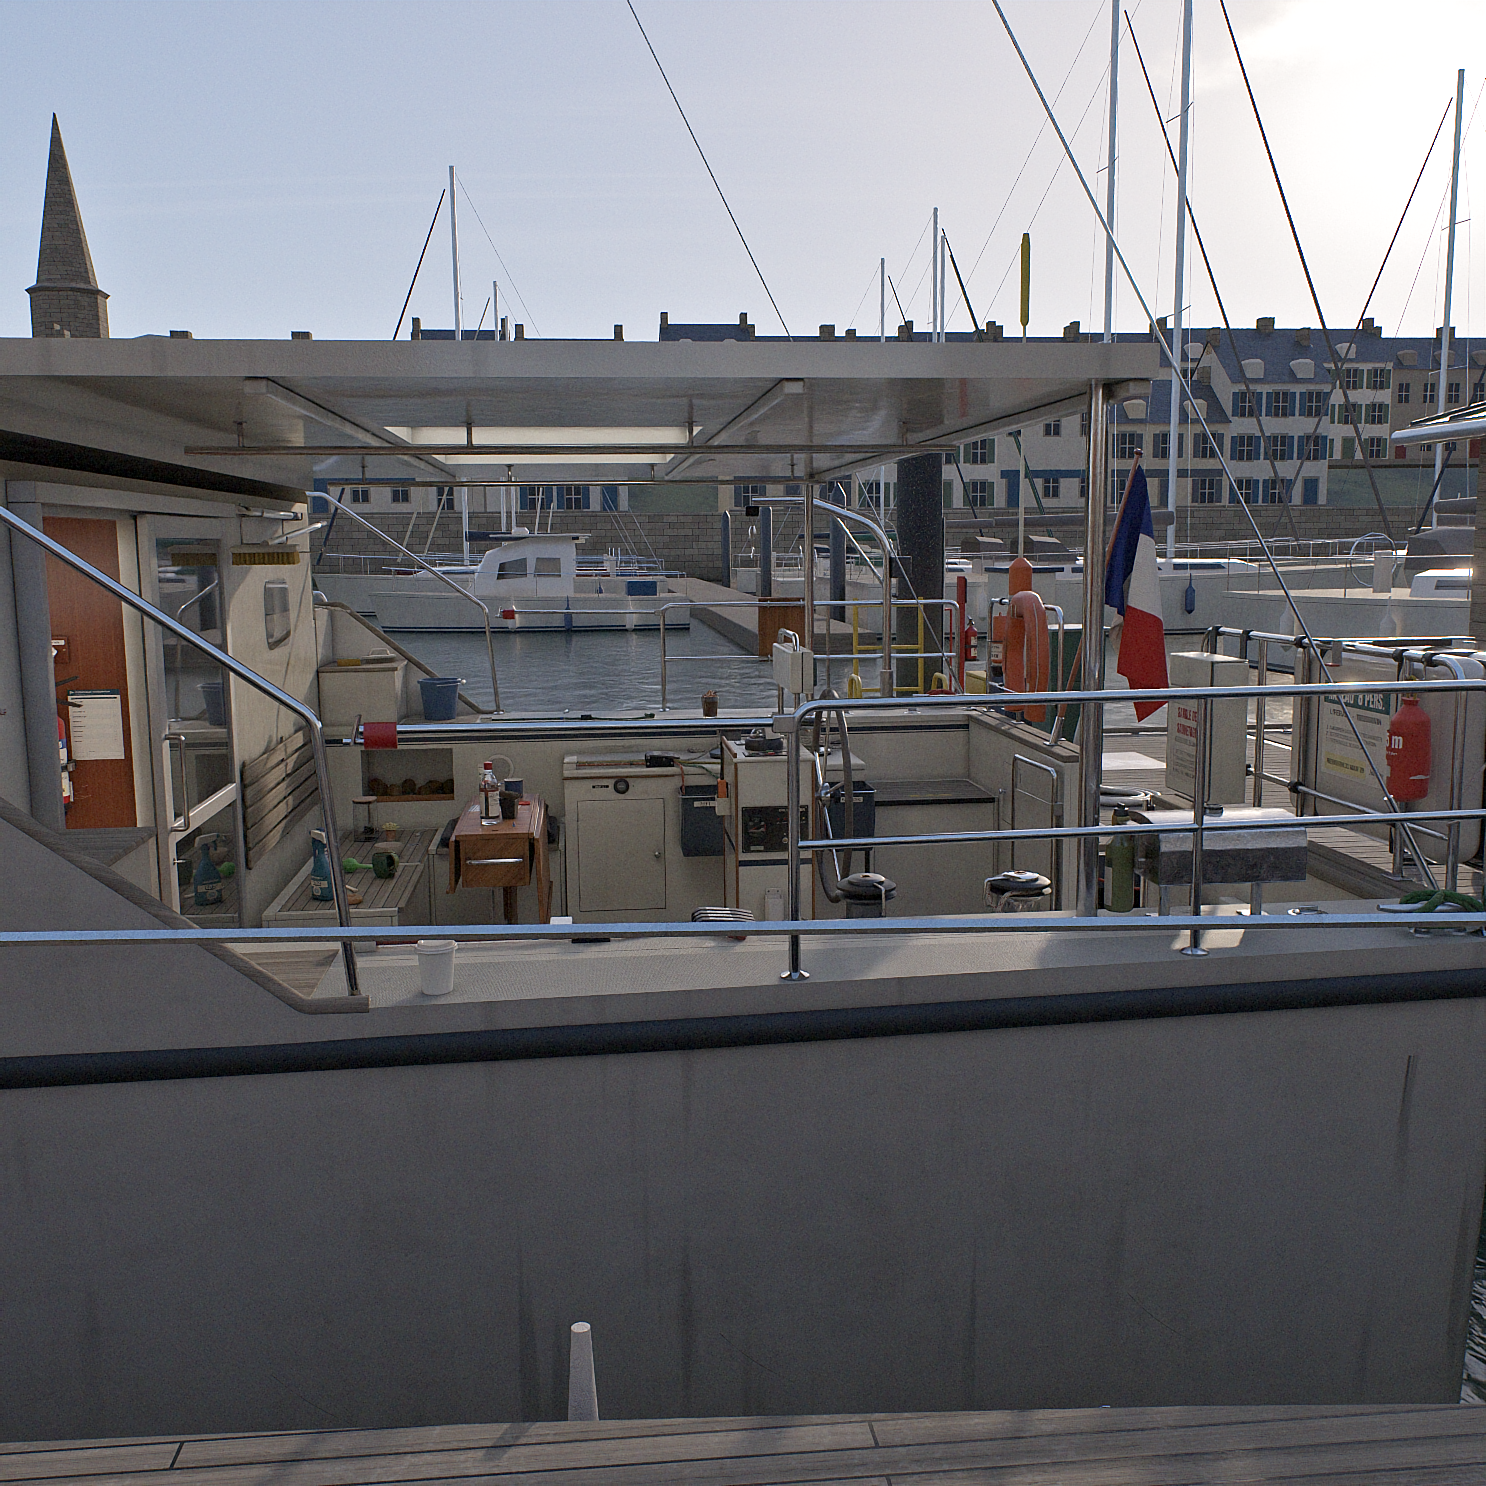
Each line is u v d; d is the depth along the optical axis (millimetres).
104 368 2845
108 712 4401
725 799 5873
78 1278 2843
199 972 2737
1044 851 6138
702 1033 2887
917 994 2976
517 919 6380
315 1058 2789
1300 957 3108
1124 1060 3091
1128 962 3046
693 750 7212
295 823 6401
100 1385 2899
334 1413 2979
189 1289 2877
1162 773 11484
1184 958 3071
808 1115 2995
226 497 5420
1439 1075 3235
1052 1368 3234
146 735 4384
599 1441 1665
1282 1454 1640
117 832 3064
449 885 5672
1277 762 11990
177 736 4400
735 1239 3031
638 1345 3051
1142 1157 3152
